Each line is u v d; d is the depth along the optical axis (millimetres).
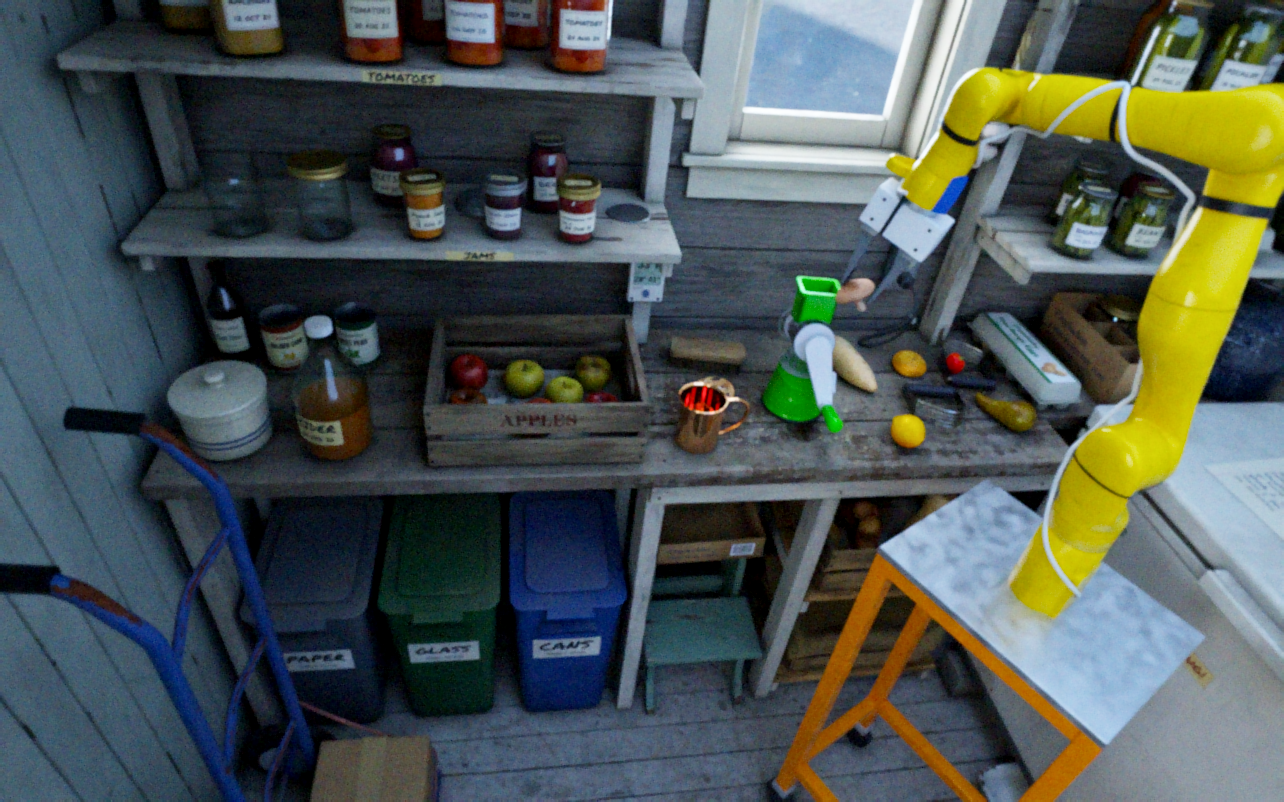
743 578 2197
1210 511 1307
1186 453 1433
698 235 1615
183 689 946
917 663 1998
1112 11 1430
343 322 1426
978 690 2020
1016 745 1791
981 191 1554
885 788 1815
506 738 1829
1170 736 1360
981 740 1936
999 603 1148
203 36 1105
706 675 2016
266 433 1296
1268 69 1368
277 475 1253
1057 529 1070
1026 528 1281
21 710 952
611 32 1342
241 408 1215
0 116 924
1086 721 1002
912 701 2008
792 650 1852
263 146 1381
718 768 1819
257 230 1228
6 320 935
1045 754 1691
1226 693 1250
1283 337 1563
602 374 1457
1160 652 1101
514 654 2012
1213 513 1304
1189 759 1320
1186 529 1322
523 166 1472
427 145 1422
